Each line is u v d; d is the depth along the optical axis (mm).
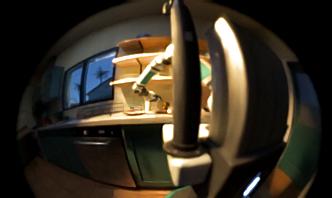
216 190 135
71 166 774
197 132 166
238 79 95
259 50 56
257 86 85
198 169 155
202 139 201
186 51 108
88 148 659
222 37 73
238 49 64
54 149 683
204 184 184
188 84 131
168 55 330
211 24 550
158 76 815
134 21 500
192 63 117
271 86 86
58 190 425
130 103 1118
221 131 156
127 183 820
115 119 555
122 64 812
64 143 645
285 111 114
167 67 978
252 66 72
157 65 403
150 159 730
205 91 1094
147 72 455
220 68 123
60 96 909
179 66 124
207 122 587
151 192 894
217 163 144
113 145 653
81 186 728
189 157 156
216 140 173
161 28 667
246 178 134
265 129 115
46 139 608
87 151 670
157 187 955
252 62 70
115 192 815
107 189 830
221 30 61
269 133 122
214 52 118
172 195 634
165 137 306
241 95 98
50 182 430
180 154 159
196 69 123
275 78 80
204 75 271
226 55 94
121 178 791
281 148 134
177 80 136
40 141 617
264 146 132
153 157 723
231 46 72
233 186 134
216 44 99
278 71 72
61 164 778
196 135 167
